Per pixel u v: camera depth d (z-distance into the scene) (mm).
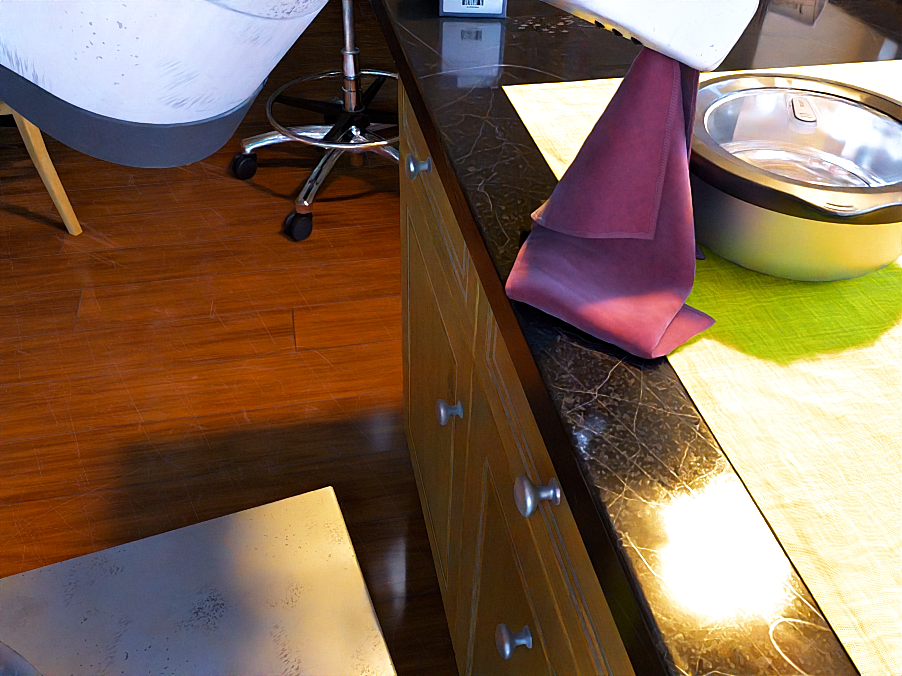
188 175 2306
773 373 436
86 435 1550
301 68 2900
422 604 1294
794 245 461
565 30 822
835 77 743
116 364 1702
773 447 395
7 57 267
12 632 471
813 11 883
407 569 1342
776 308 479
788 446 396
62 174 2294
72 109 274
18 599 488
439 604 1294
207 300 1874
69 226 2046
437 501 1116
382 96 2737
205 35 248
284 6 247
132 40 249
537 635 630
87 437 1546
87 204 2177
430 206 887
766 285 496
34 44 260
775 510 366
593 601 478
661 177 455
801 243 459
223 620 480
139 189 2242
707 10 307
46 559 1341
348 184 2289
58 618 479
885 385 430
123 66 258
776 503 369
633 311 456
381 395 1651
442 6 836
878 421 410
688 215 463
